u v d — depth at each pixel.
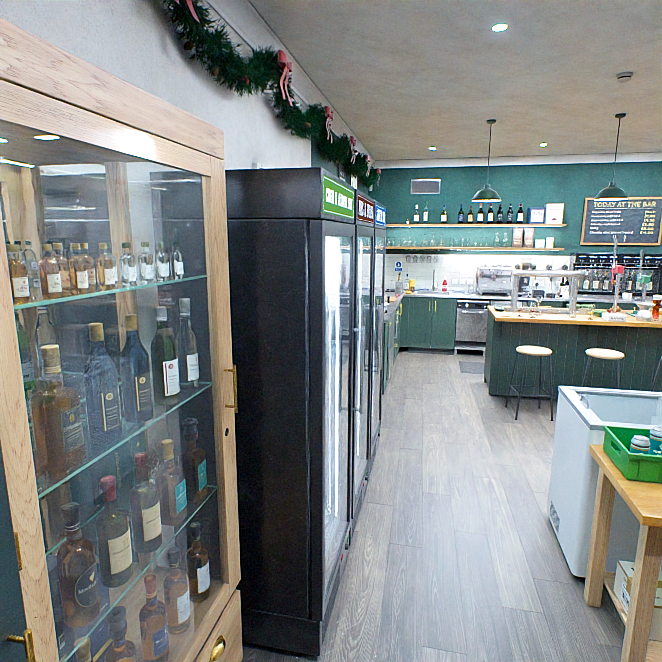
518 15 2.527
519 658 1.992
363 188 6.999
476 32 2.738
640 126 5.017
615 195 4.552
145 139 1.098
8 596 0.764
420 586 2.401
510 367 5.180
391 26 2.665
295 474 1.823
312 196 1.606
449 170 7.191
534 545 2.725
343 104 4.233
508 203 7.102
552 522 2.842
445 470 3.599
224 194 1.517
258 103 2.848
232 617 1.750
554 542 2.753
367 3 2.404
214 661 1.611
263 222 1.660
